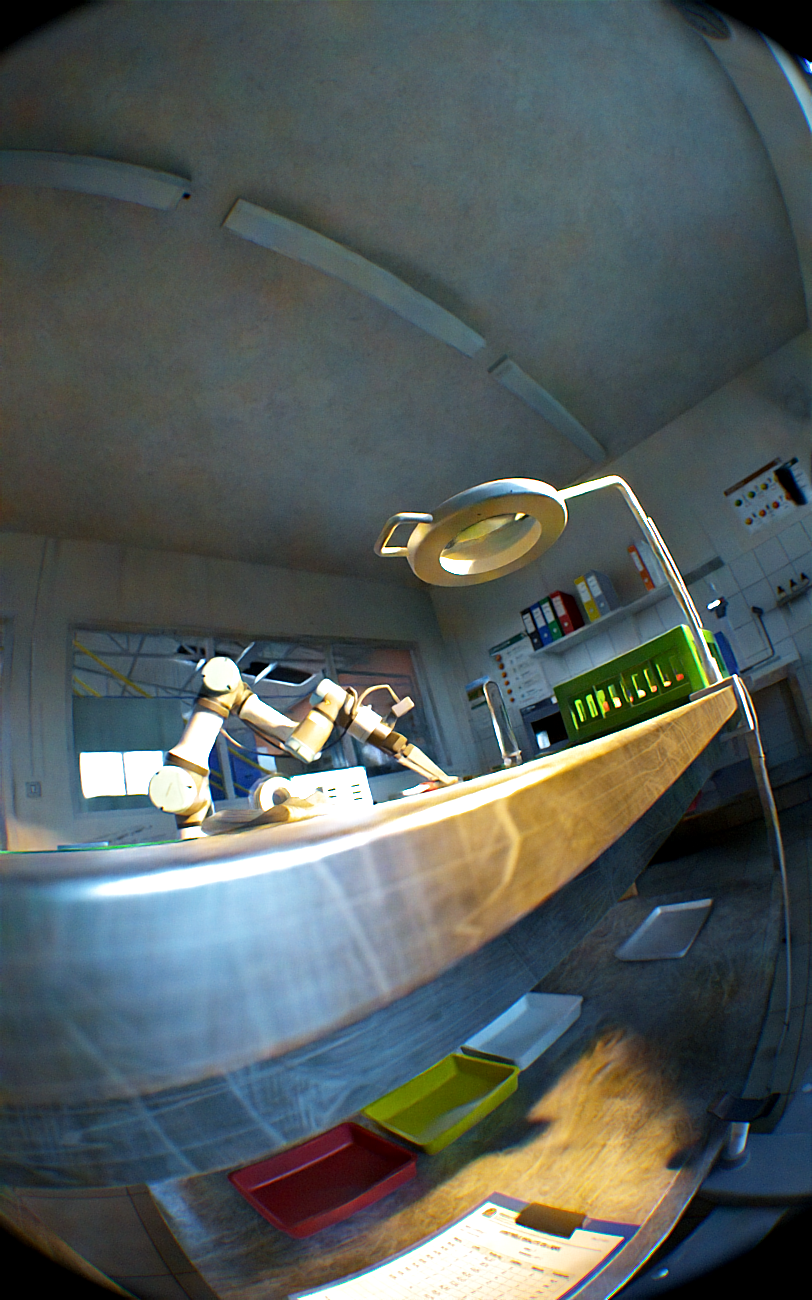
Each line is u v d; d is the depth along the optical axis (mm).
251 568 3051
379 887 69
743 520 2177
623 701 750
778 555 2005
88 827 1703
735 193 817
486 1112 428
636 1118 294
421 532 447
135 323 1244
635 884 1991
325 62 461
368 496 2744
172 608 2524
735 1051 325
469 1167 299
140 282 1090
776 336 1681
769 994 407
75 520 2100
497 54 437
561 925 165
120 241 897
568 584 3189
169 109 484
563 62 423
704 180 812
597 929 1119
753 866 1422
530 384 1986
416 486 2762
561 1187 205
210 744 804
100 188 626
